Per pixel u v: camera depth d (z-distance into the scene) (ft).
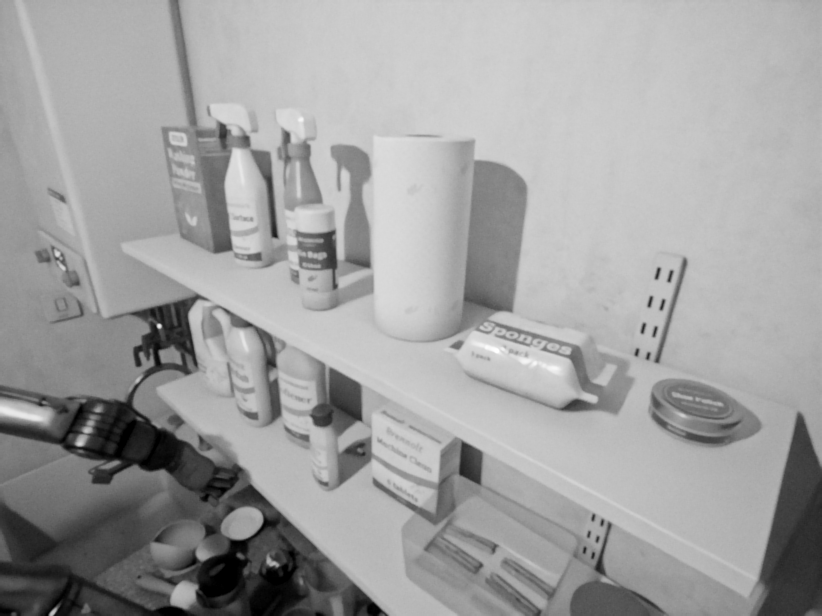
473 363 1.448
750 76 1.295
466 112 1.930
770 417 1.375
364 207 2.522
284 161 2.891
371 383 1.562
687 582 1.886
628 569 2.061
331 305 2.040
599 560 2.155
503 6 1.698
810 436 1.452
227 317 3.136
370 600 3.424
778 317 1.417
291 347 2.610
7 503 4.631
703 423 1.212
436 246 1.620
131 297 3.461
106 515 5.392
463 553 2.147
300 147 2.068
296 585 3.380
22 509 4.743
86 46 2.830
